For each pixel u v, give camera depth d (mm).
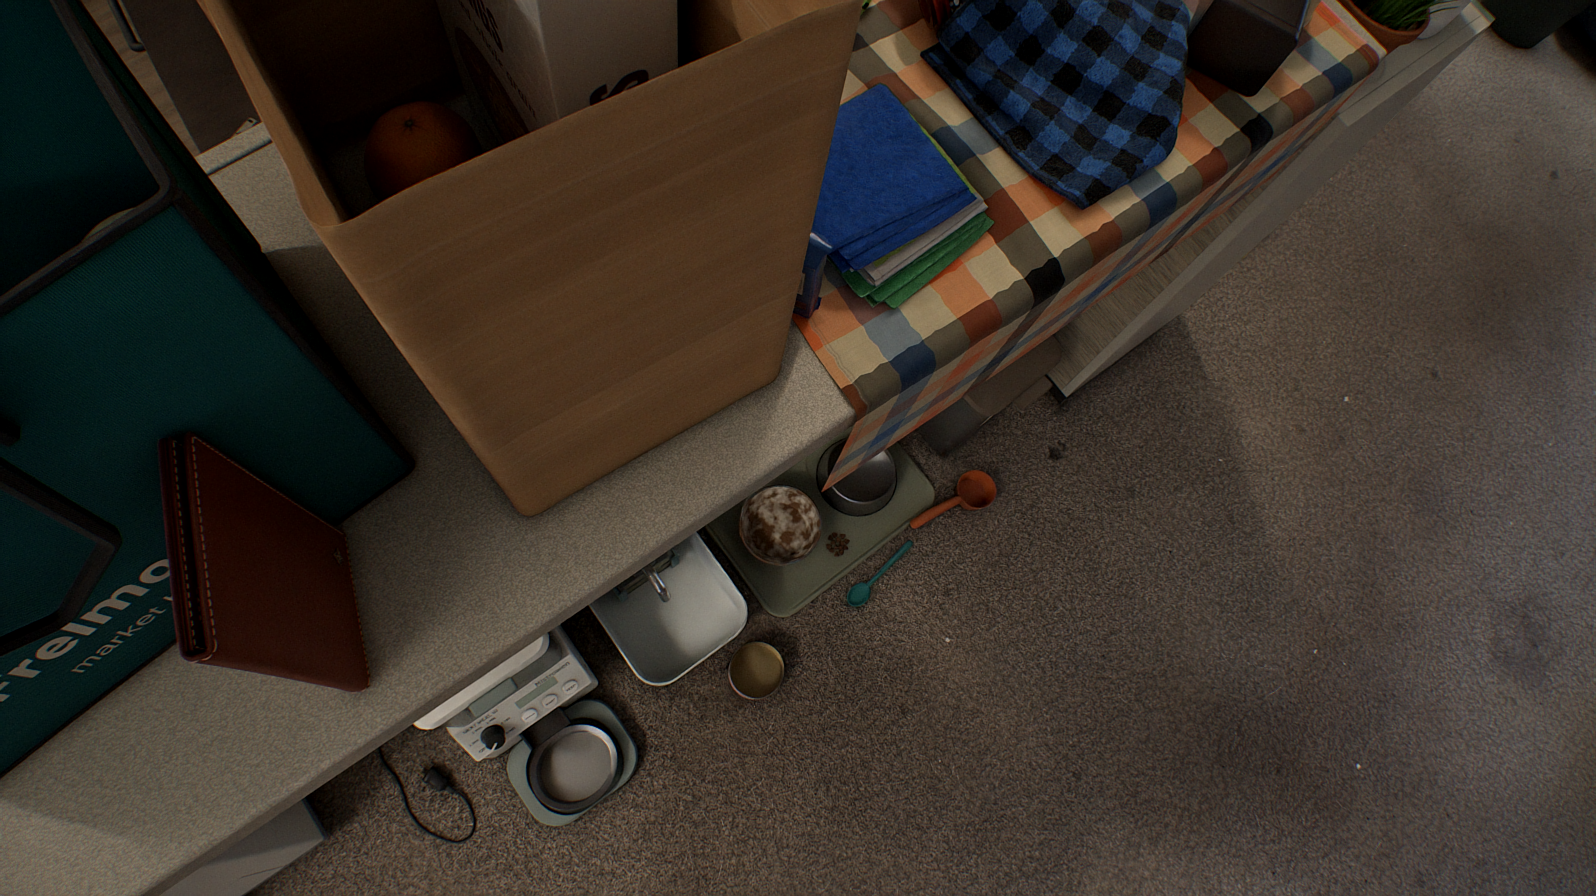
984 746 1439
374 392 559
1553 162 2077
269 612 388
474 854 1287
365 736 495
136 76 1621
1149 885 1401
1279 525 1638
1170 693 1508
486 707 1045
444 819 1296
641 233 339
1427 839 1483
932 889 1358
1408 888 1450
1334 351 1782
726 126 311
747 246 402
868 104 652
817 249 506
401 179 544
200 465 354
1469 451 1754
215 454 371
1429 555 1663
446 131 551
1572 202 2042
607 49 391
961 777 1418
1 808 449
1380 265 1874
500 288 314
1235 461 1668
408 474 543
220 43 762
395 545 531
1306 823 1466
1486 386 1814
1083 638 1519
